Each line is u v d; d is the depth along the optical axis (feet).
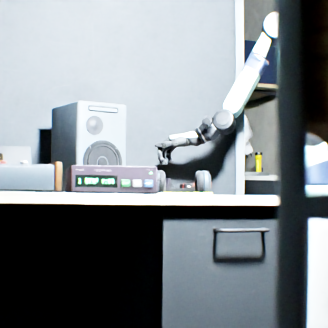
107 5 8.112
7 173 5.187
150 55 8.255
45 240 7.456
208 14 8.532
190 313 5.378
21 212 7.387
